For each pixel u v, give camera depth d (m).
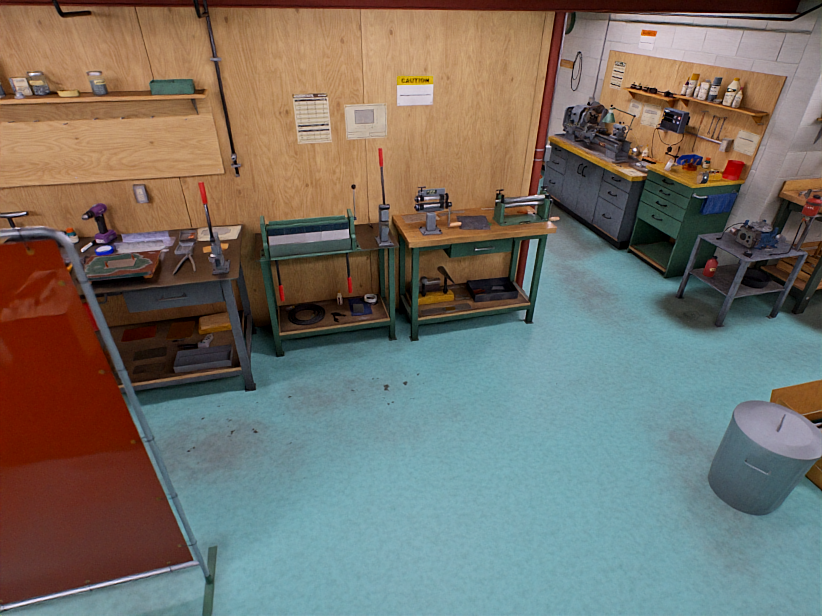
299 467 2.694
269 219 3.383
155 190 3.090
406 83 3.134
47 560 1.829
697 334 3.832
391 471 2.680
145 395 3.163
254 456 2.755
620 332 3.841
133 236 3.093
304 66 2.933
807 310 4.157
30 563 1.815
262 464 2.708
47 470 1.608
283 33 2.815
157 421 2.971
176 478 2.622
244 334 3.750
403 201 3.571
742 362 3.540
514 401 3.162
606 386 3.298
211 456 2.751
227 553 2.273
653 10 3.328
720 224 4.418
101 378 1.477
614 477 2.666
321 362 3.474
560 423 3.003
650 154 5.232
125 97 2.615
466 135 3.427
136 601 2.087
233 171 3.151
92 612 2.048
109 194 3.033
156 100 2.812
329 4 2.844
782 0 3.557
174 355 3.202
